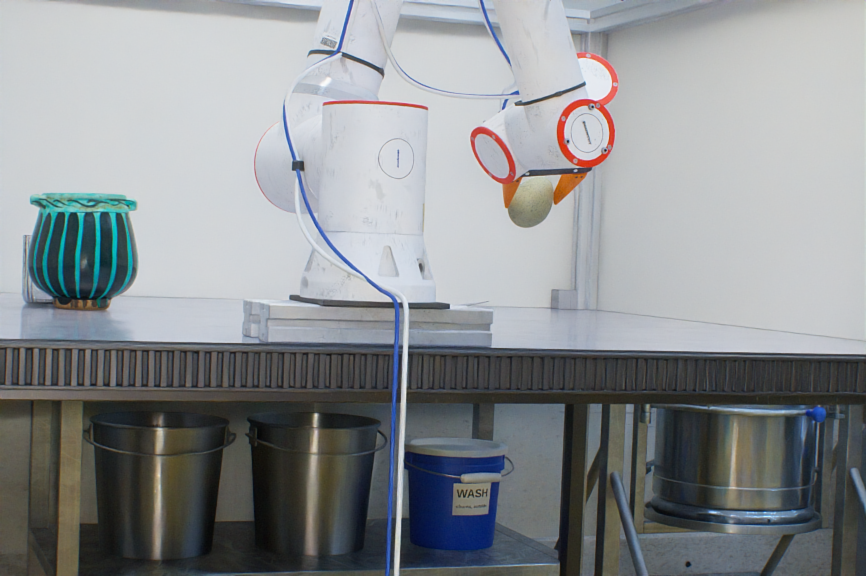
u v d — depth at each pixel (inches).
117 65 107.53
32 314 78.94
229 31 110.03
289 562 121.05
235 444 140.94
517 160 74.44
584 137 71.16
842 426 140.17
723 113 101.67
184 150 109.30
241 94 110.49
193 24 109.17
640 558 126.93
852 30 88.35
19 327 67.71
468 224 116.54
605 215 117.63
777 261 95.10
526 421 150.34
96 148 107.28
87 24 106.75
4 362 59.41
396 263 65.83
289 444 123.35
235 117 110.41
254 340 65.45
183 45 108.99
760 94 97.45
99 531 122.37
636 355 68.11
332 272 65.77
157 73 108.47
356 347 65.15
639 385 68.26
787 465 130.40
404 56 114.39
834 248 89.47
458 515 128.44
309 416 133.27
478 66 116.33
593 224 118.23
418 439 134.10
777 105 95.57
